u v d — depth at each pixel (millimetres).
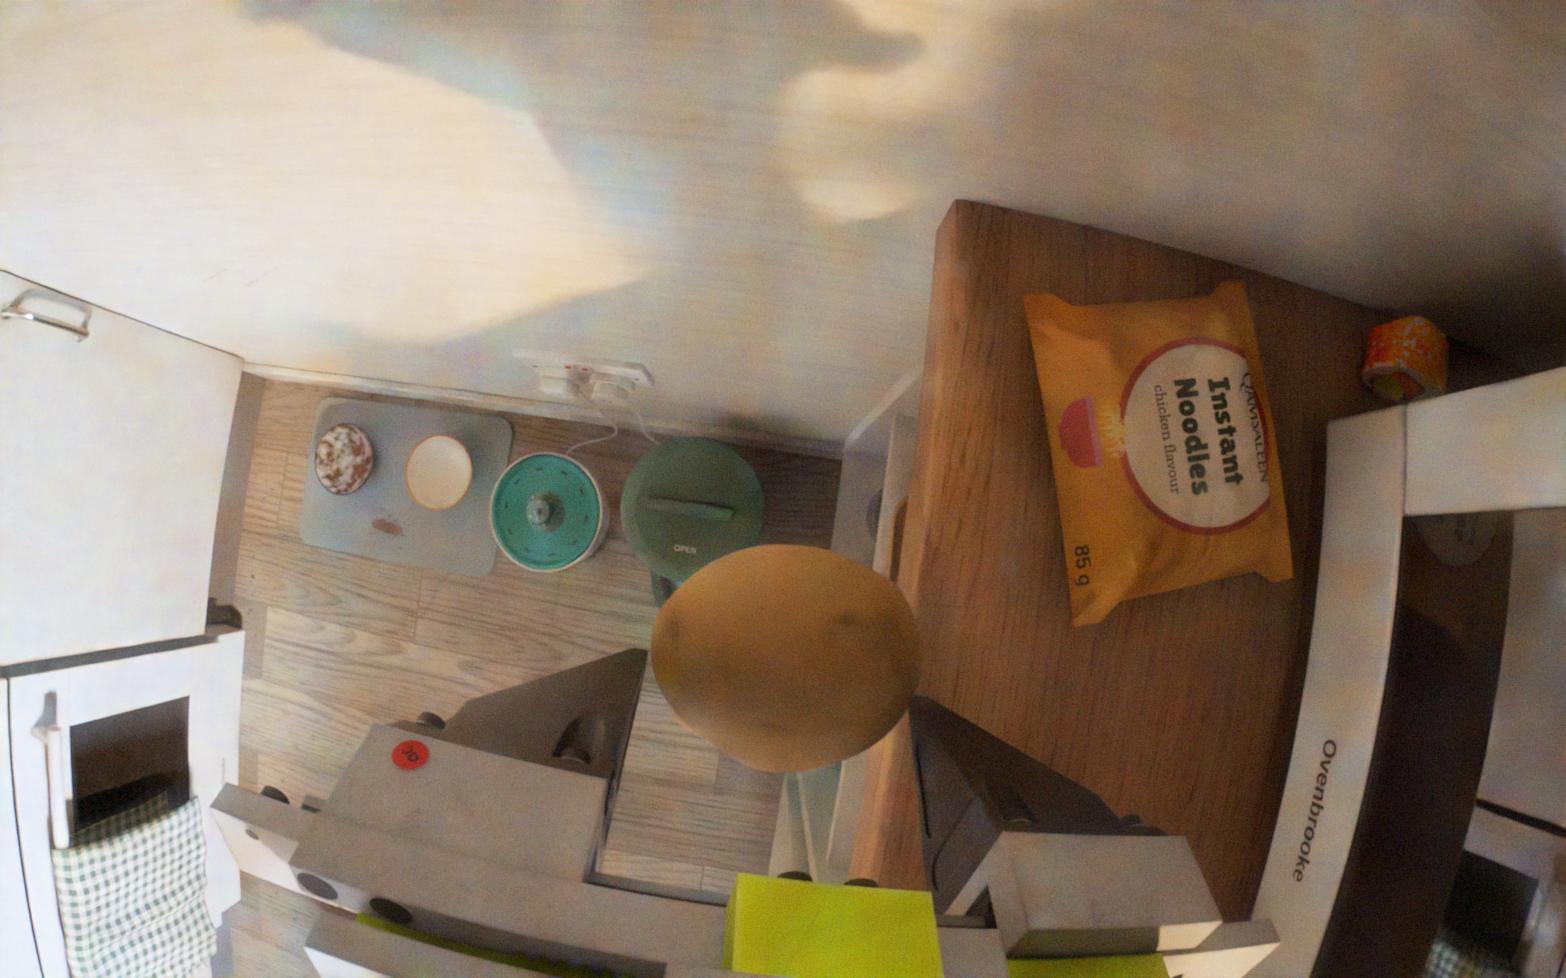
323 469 1163
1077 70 186
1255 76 163
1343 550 238
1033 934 96
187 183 338
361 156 305
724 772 1144
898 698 144
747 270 414
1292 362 275
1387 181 185
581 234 389
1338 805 209
